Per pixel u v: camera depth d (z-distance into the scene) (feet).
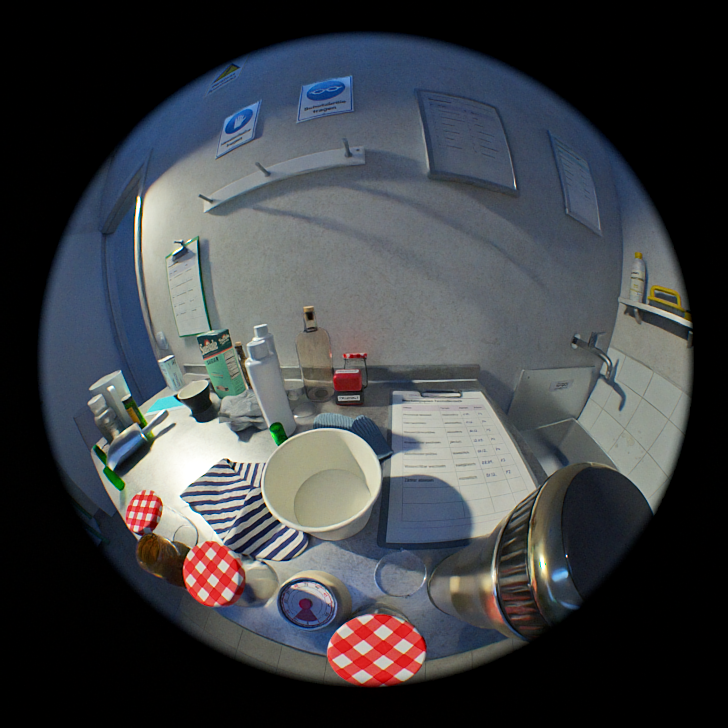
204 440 0.807
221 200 0.900
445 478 0.639
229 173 0.811
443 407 1.093
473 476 0.618
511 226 0.901
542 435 1.632
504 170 0.658
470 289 1.163
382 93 0.456
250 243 1.118
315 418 1.057
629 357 0.736
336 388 1.135
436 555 0.358
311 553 0.383
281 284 1.256
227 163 0.754
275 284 1.258
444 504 0.529
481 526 0.406
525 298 1.118
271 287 1.269
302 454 0.627
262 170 0.762
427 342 1.363
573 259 0.860
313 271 1.207
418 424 0.975
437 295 1.211
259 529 0.419
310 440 0.633
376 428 0.906
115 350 1.797
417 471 0.694
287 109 0.528
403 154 0.775
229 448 0.791
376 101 0.514
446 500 0.543
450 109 0.453
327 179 0.902
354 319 1.337
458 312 1.244
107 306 1.458
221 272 1.220
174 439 0.747
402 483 0.646
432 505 0.535
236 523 0.377
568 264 0.897
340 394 1.156
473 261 1.074
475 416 0.976
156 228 0.944
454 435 0.864
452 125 0.545
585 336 1.128
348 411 1.138
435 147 0.679
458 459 0.719
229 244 1.115
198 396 0.989
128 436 0.538
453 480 0.622
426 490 0.601
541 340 1.239
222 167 0.766
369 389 1.370
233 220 1.024
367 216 1.020
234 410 0.947
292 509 0.508
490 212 0.889
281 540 0.405
